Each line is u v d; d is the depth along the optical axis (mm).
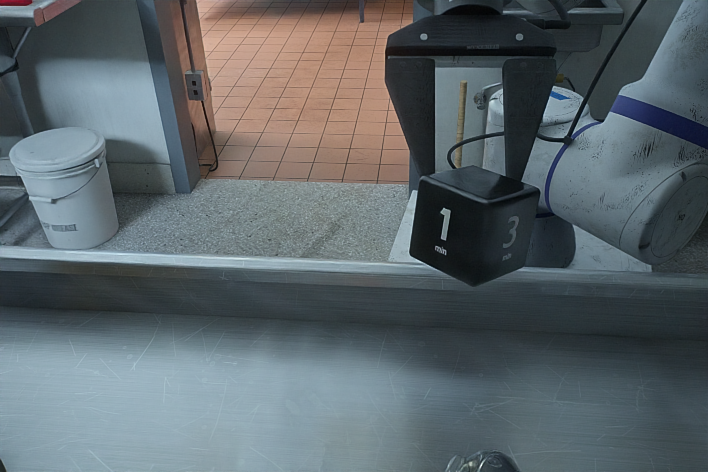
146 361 743
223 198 2749
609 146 927
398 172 2898
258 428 661
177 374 725
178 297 794
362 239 2470
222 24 4840
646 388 692
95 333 785
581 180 950
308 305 780
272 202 2712
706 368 714
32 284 806
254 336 773
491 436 645
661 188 870
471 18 523
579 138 975
